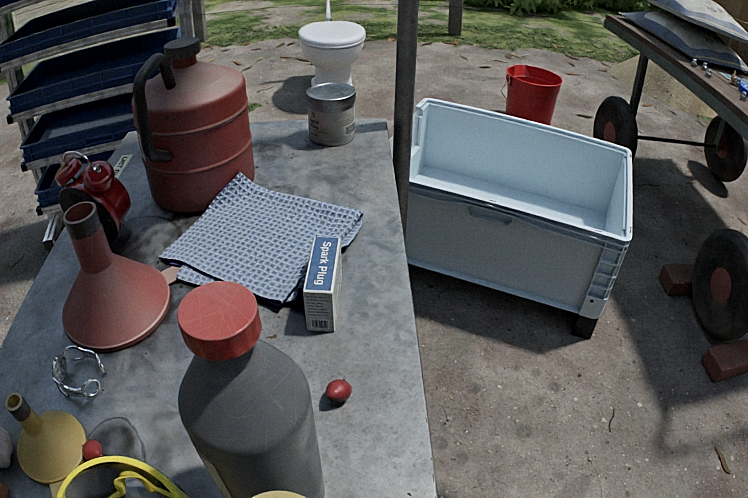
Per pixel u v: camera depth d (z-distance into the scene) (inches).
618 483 43.91
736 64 61.26
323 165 32.81
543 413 51.47
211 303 10.32
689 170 94.43
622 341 58.98
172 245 26.11
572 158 70.15
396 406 19.26
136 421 18.05
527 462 46.90
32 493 14.67
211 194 28.02
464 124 74.60
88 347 20.36
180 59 25.00
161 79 25.28
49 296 23.11
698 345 57.68
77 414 17.92
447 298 65.10
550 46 154.94
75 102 52.94
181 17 56.98
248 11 188.24
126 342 20.72
